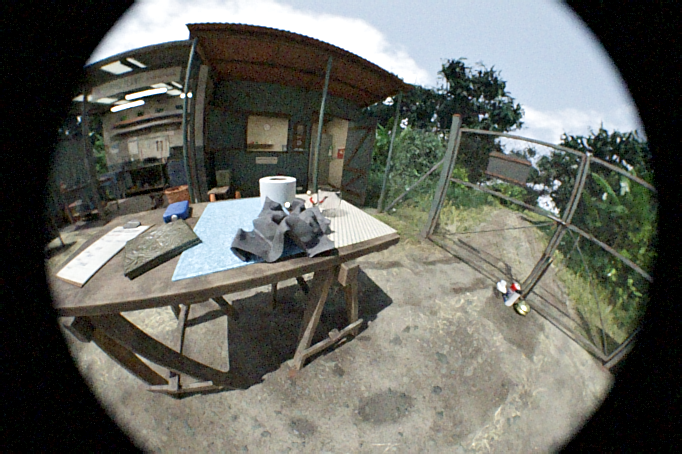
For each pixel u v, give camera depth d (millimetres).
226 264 249
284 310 938
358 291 1221
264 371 540
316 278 436
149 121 1833
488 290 1288
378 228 524
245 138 2321
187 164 1168
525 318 857
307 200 709
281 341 730
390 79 1923
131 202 1755
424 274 1514
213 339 587
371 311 1047
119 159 1518
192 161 1678
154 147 2282
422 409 424
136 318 378
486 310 1034
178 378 204
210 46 772
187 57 877
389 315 1024
